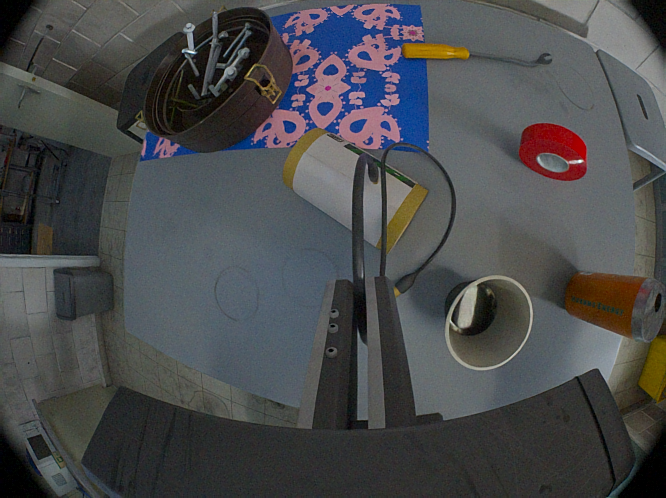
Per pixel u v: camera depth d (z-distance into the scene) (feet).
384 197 0.624
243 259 0.977
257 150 0.985
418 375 0.803
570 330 0.657
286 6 1.013
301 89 0.949
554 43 0.663
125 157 4.710
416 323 0.816
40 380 2.419
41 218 7.173
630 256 0.571
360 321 0.289
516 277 0.737
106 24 1.434
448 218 0.806
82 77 2.294
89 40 1.550
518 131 0.743
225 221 1.005
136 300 1.150
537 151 0.602
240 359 0.969
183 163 1.087
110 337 4.706
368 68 0.885
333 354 0.182
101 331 4.741
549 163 0.646
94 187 5.126
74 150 5.988
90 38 1.523
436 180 0.819
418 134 0.834
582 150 0.472
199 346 1.024
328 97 0.919
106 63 2.221
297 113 0.946
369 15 0.894
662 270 1.639
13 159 6.181
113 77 2.662
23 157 7.043
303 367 0.903
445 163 0.813
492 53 0.761
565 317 0.669
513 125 0.748
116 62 2.296
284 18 1.002
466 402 0.750
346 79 0.905
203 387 3.861
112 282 4.602
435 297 0.806
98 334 4.625
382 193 0.628
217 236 1.012
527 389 0.688
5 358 1.529
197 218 1.044
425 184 0.828
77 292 3.546
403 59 0.852
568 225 0.684
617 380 2.003
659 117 0.566
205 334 1.016
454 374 0.771
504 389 0.715
